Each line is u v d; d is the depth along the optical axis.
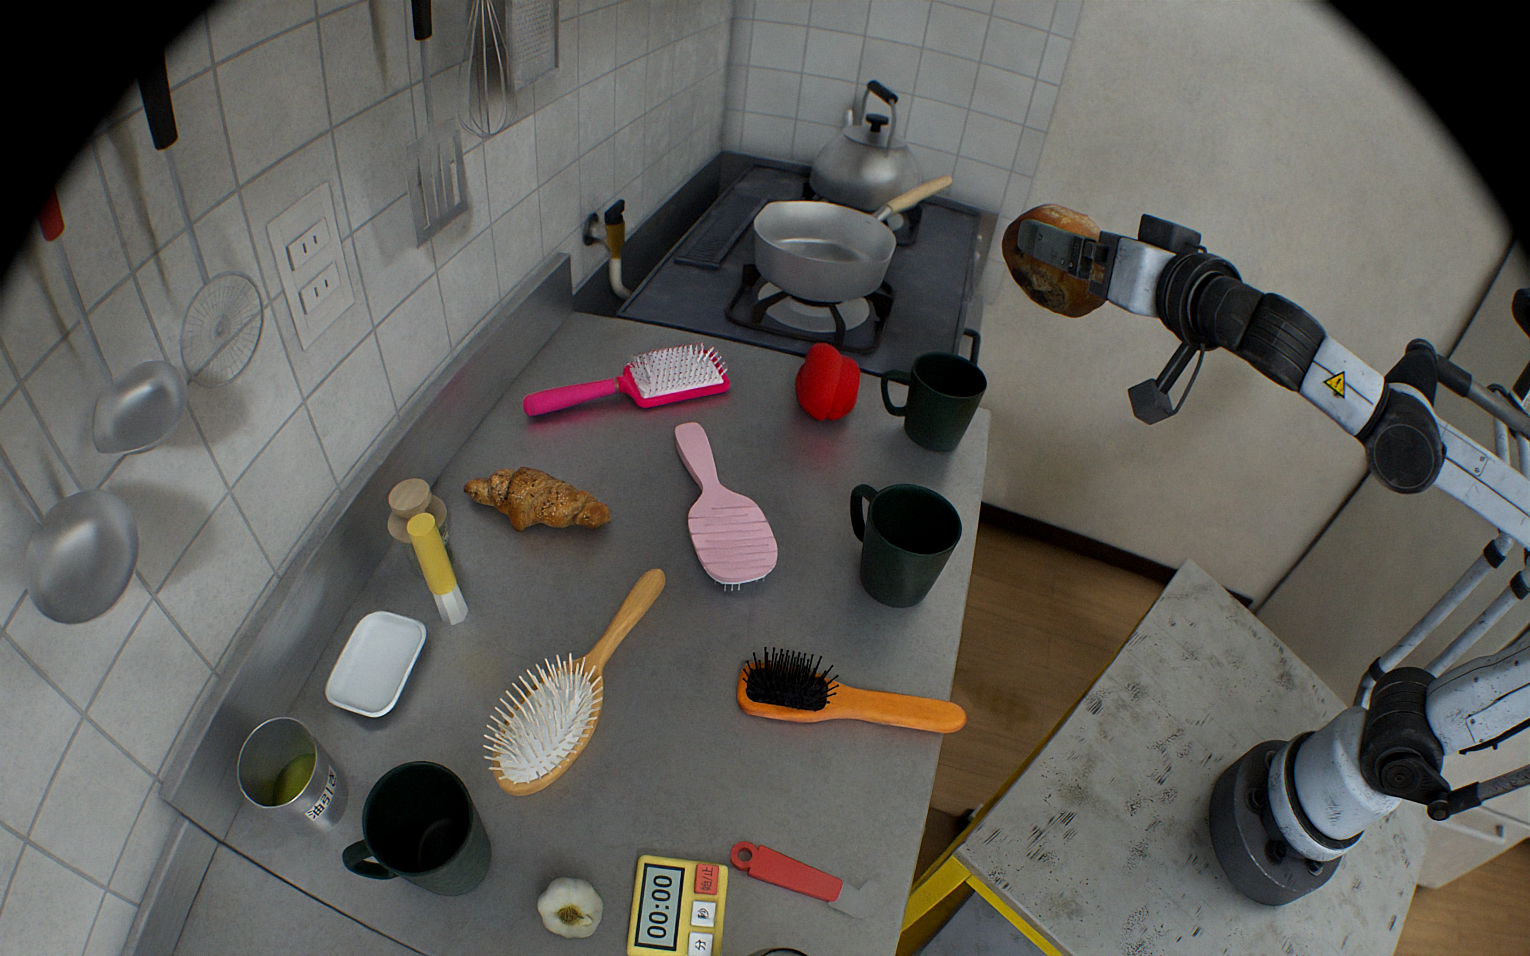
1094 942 0.560
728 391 0.898
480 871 0.544
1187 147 1.031
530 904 0.560
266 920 0.513
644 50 0.843
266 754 0.550
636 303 0.997
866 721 0.676
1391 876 0.600
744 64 1.159
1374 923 0.571
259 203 0.389
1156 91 0.964
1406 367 0.329
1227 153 1.003
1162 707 0.690
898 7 0.987
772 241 1.005
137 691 0.424
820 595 0.745
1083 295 0.524
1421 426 0.301
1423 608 1.123
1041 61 0.998
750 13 1.060
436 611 0.694
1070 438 1.702
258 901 0.520
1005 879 0.587
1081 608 1.882
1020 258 0.522
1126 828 0.618
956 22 0.983
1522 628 0.804
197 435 0.427
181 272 0.347
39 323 0.243
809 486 0.822
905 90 1.133
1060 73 1.006
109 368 0.318
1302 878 0.551
